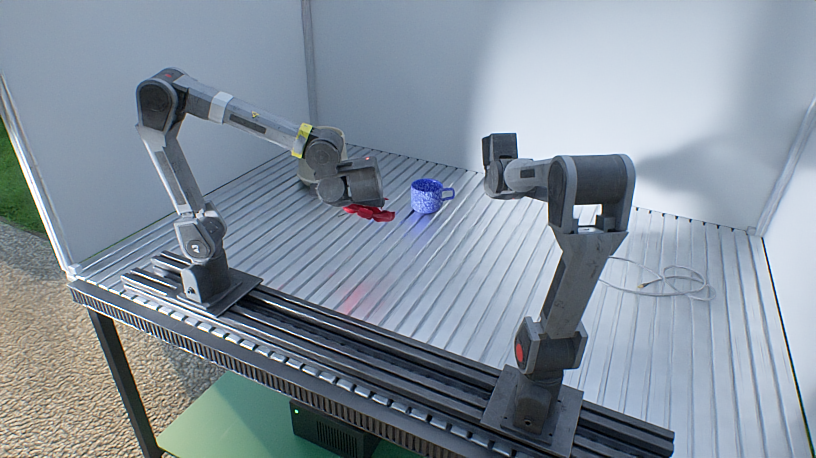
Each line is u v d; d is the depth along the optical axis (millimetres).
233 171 1577
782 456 806
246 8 1462
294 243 1287
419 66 1615
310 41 1735
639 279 1225
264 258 1236
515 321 1061
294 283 1145
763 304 1140
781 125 1272
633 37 1323
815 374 881
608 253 592
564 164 573
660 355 990
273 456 1500
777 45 1203
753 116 1289
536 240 1339
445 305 1097
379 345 940
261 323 980
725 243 1359
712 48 1260
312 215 1411
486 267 1225
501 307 1098
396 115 1732
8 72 961
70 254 1140
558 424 788
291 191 1531
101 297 1086
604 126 1456
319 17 1687
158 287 1053
